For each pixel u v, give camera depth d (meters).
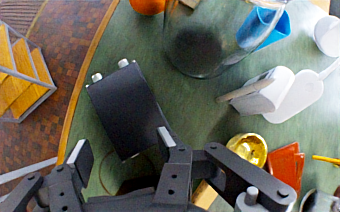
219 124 0.271
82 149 0.099
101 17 1.145
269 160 0.263
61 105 1.049
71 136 0.243
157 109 0.221
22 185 0.055
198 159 0.088
